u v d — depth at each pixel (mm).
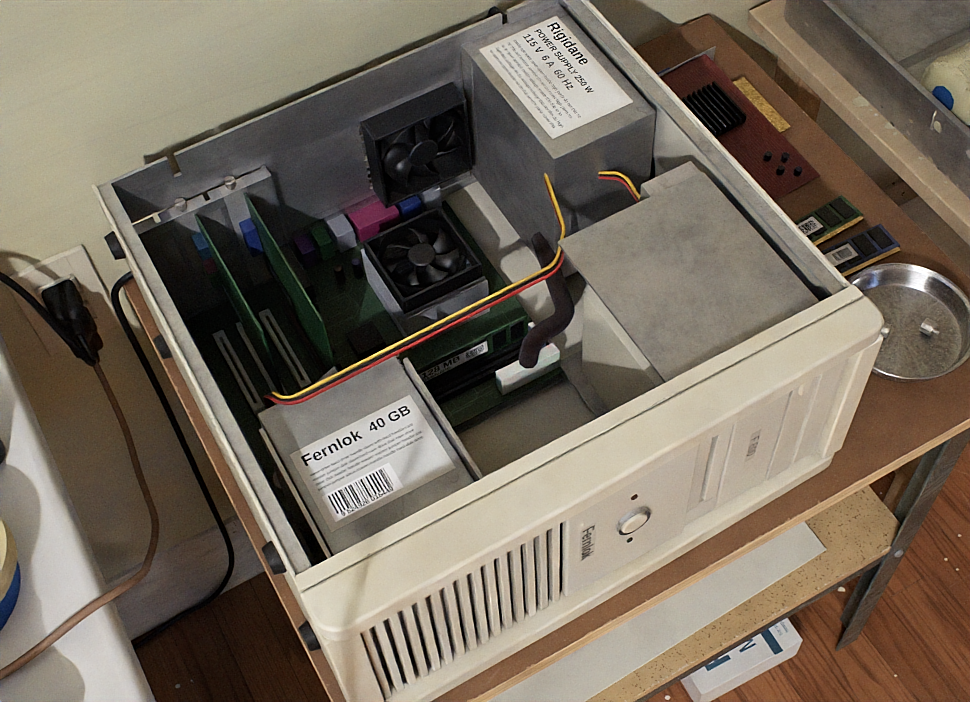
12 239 1018
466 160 1052
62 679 786
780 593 1252
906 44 1204
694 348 809
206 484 1431
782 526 925
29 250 1036
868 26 1220
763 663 1477
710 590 1253
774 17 1238
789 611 1264
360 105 971
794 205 1084
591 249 857
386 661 807
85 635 801
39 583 822
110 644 797
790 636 1485
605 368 901
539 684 1210
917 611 1544
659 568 910
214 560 1536
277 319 1029
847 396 855
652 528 864
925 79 1094
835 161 1108
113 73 947
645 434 759
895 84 1118
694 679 1463
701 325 818
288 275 937
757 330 813
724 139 1118
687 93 1143
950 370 953
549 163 919
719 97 1126
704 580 1258
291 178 993
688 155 932
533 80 952
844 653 1521
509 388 974
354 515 803
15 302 1072
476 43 977
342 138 988
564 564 838
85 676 786
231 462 808
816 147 1118
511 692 1207
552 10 993
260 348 951
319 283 1047
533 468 751
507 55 968
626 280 841
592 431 762
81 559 832
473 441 970
